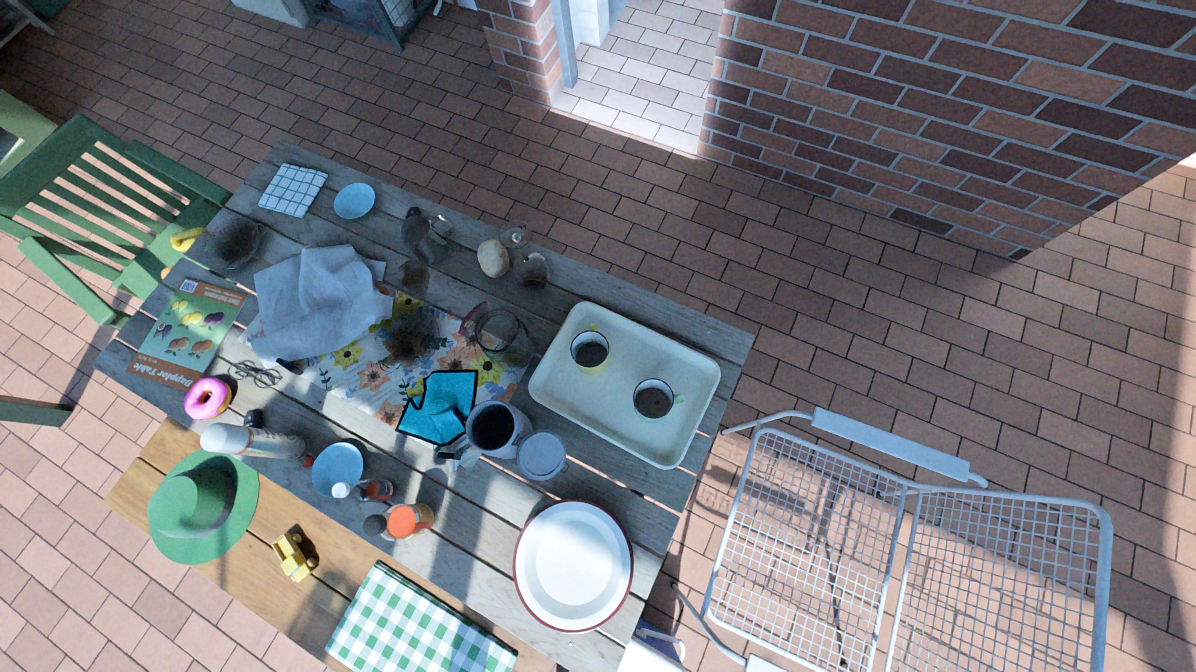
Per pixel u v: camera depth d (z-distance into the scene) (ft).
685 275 6.399
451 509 3.294
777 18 4.779
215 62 8.651
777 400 5.730
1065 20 3.765
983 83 4.436
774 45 5.040
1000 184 5.248
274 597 4.082
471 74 8.003
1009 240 5.845
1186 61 3.649
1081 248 6.055
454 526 3.254
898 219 6.368
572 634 2.974
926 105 4.859
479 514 3.267
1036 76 4.191
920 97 4.816
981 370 5.647
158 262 5.525
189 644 5.363
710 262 6.433
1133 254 5.971
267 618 4.030
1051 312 5.810
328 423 3.583
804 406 5.679
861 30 4.518
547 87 7.274
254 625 5.373
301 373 3.721
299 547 4.206
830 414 3.581
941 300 5.979
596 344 3.588
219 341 3.886
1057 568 4.906
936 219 6.076
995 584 4.905
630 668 3.937
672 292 6.330
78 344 6.845
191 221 5.691
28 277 7.336
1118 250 6.005
